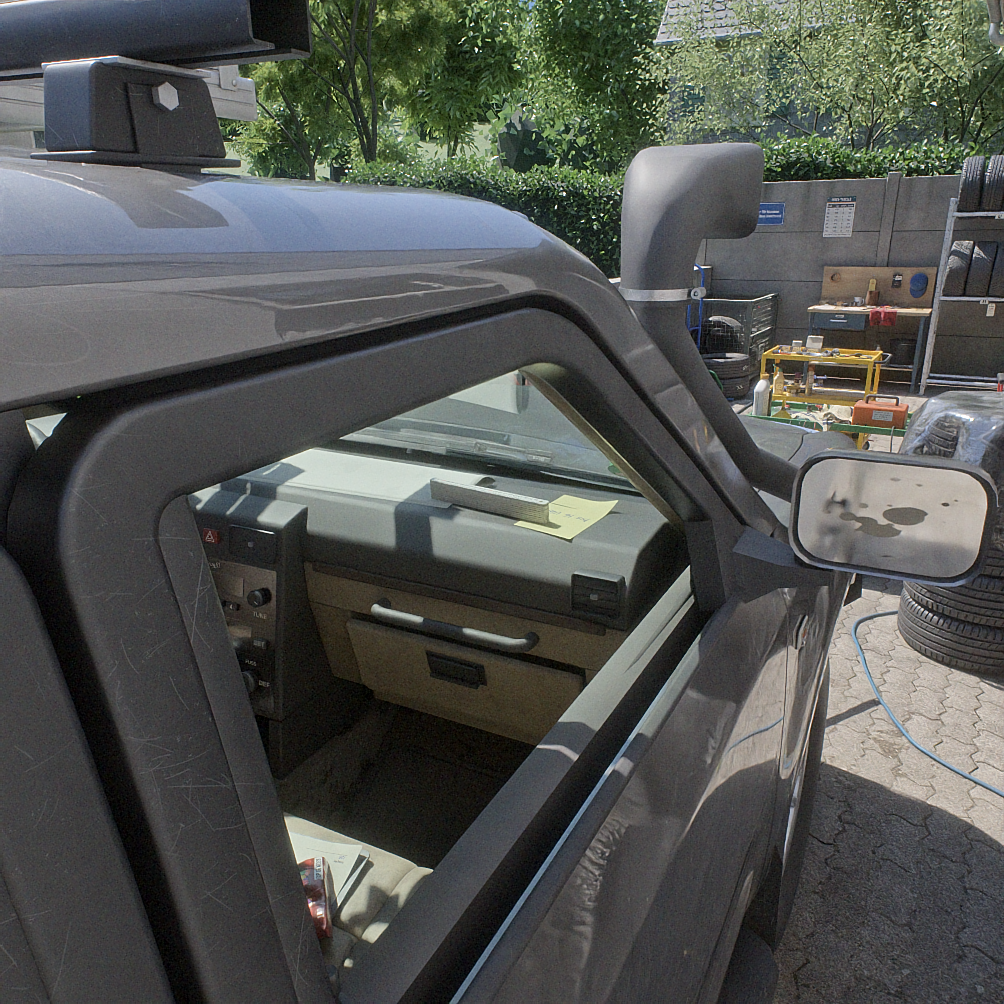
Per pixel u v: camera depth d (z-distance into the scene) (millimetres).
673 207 1029
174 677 385
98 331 362
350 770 1720
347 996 580
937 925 2306
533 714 1387
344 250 513
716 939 1101
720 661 1081
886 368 9283
